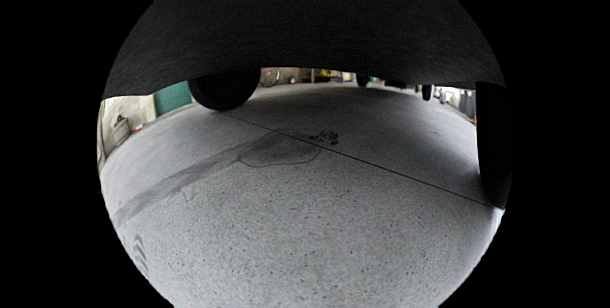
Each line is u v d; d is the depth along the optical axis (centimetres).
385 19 10.9
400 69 59.3
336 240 17.5
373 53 35.6
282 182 29.8
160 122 109.7
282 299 8.9
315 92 175.9
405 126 61.9
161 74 19.8
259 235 18.2
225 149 43.4
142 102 111.6
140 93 20.8
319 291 10.1
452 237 9.9
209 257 12.5
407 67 46.0
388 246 14.8
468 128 71.8
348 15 12.5
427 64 27.0
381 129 57.2
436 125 67.5
